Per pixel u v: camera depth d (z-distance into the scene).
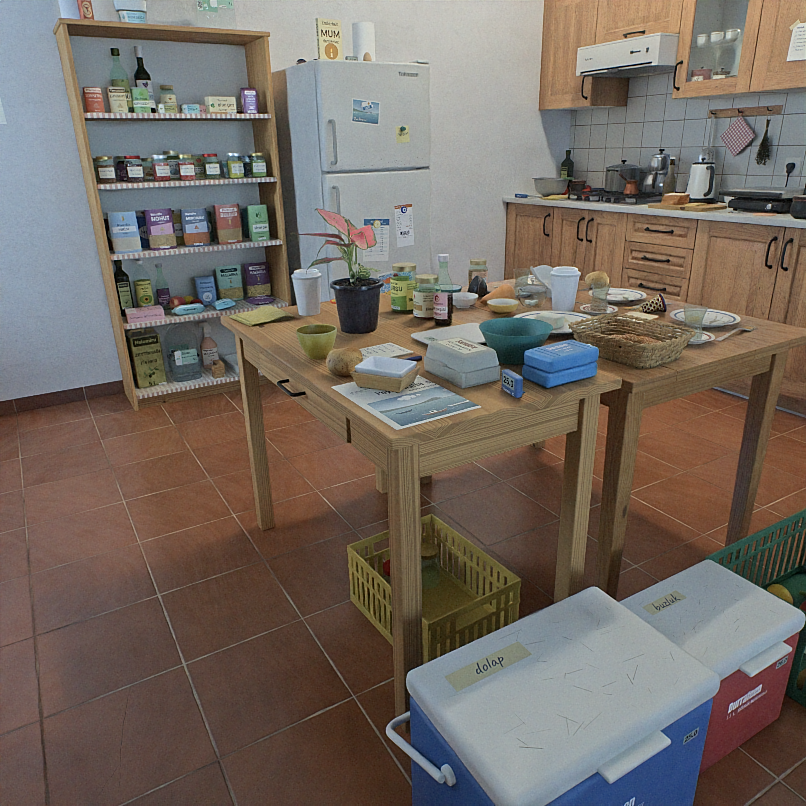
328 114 3.005
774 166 3.473
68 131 3.124
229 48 3.348
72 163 3.171
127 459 2.833
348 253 1.774
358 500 2.459
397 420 1.238
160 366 3.457
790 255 2.935
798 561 1.974
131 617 1.872
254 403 2.114
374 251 3.339
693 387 1.688
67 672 1.680
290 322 1.956
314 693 1.596
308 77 3.029
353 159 3.132
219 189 3.532
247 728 1.504
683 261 3.420
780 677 1.428
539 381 1.392
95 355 3.491
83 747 1.468
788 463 2.662
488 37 4.095
